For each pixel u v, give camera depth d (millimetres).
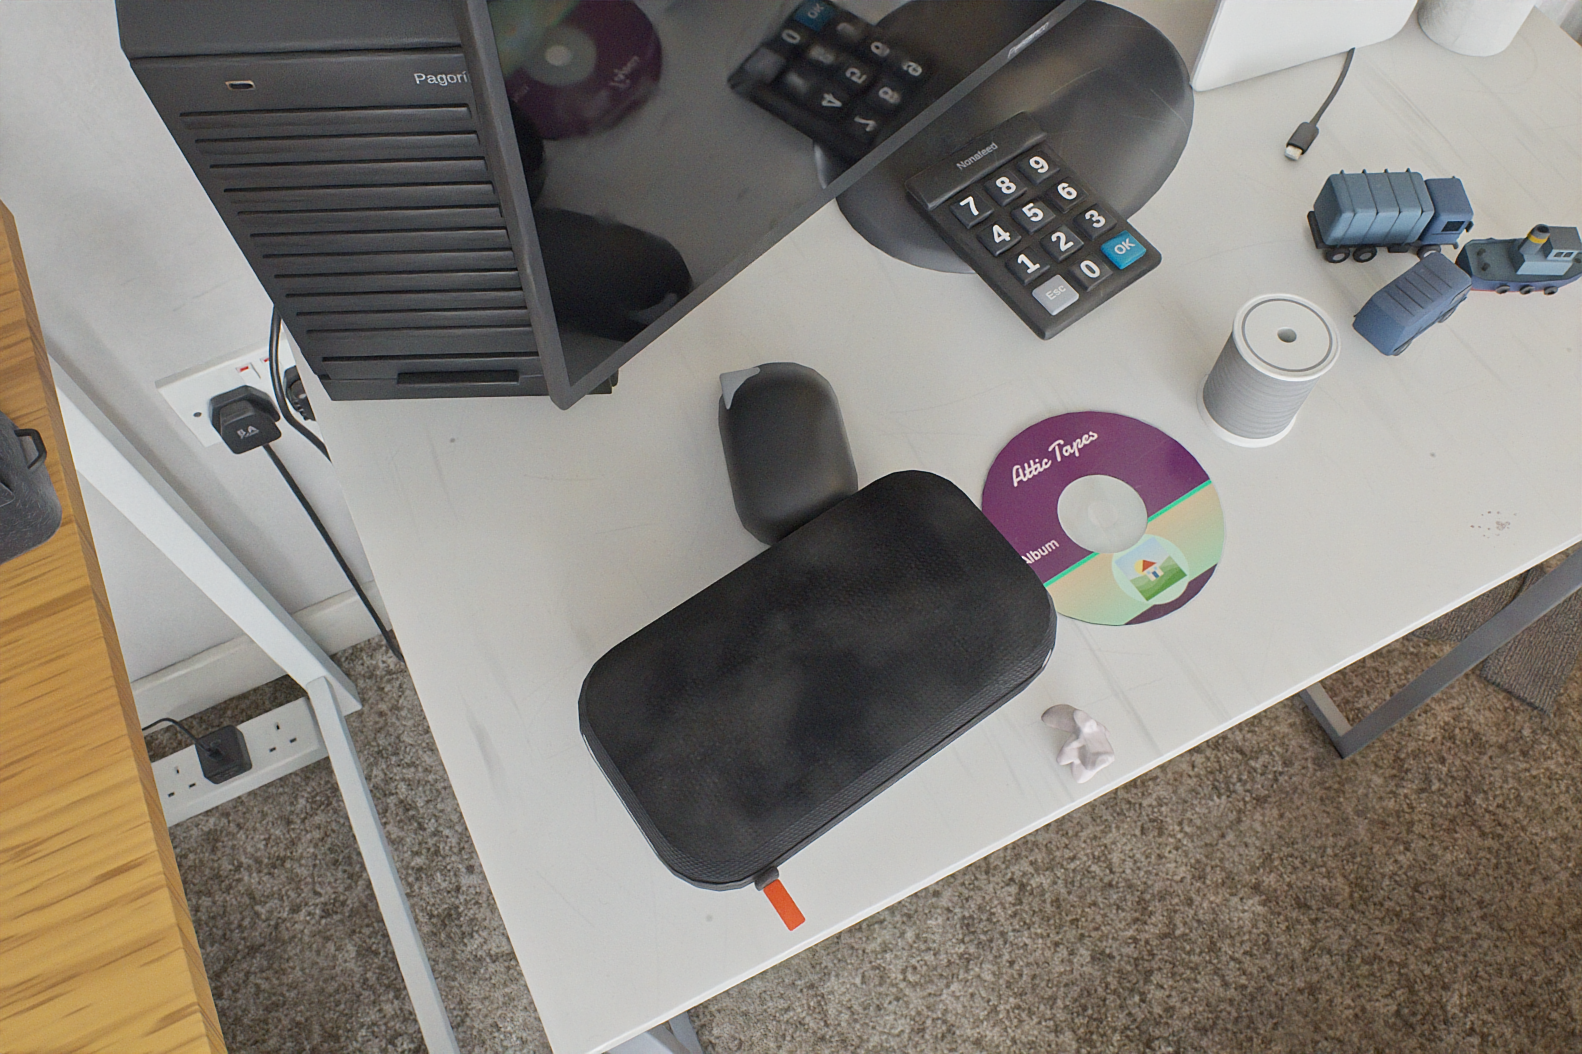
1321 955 1191
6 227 674
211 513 1077
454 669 565
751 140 516
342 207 497
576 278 489
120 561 1073
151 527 912
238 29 427
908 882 520
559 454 618
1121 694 557
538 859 525
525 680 563
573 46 391
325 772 1284
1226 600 578
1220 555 587
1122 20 743
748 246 583
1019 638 511
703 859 474
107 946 495
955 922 1210
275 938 1207
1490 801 1259
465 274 534
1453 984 1177
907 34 554
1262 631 571
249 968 1194
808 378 607
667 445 619
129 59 433
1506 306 656
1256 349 569
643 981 502
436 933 1209
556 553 592
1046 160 667
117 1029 480
